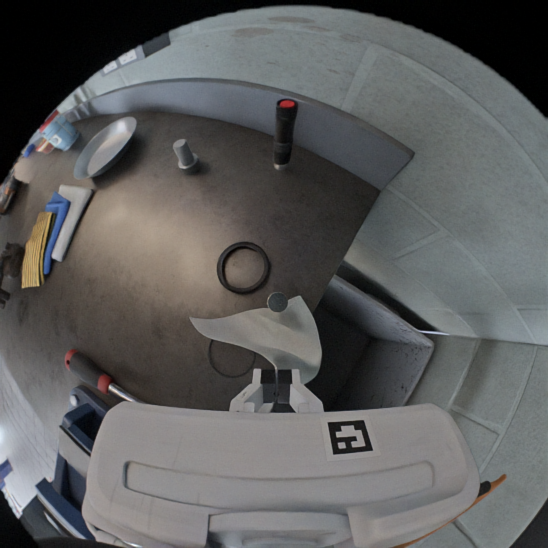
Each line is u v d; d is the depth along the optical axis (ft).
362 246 1.832
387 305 2.621
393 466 0.306
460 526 1.034
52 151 0.629
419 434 0.354
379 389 3.085
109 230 0.874
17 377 0.812
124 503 0.208
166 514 0.216
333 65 0.392
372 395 3.165
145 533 0.186
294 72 0.480
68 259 0.847
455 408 1.863
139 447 0.296
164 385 0.966
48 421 0.880
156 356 0.953
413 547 1.249
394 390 2.768
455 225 0.943
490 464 1.167
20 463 3.148
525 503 0.650
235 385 0.998
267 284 0.982
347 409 3.584
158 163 0.870
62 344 0.880
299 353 1.016
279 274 0.983
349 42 0.238
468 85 0.195
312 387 4.064
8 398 3.093
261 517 0.206
